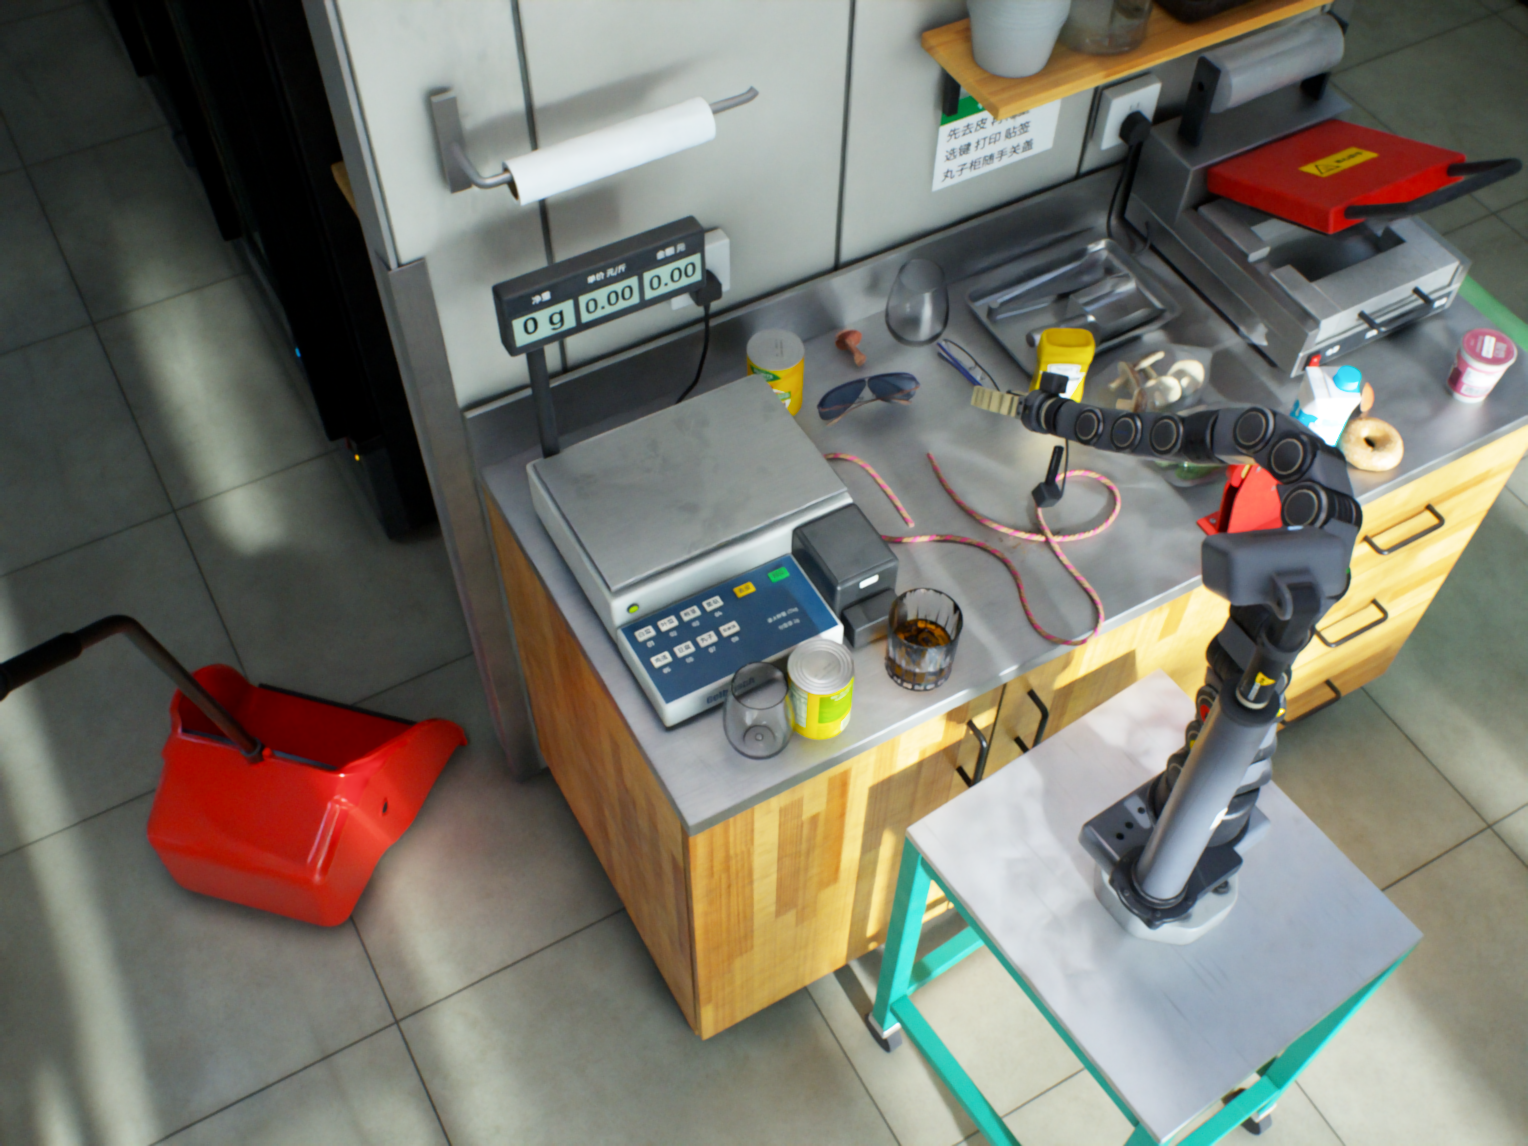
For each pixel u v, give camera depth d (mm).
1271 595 1213
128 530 3012
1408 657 2900
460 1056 2418
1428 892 2617
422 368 1860
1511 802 2722
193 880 2498
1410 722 2815
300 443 3153
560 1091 2389
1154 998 1743
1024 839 1857
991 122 2044
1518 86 3944
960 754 2010
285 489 3081
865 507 1992
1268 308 2108
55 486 3073
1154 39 1863
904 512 1979
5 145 3683
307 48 2137
